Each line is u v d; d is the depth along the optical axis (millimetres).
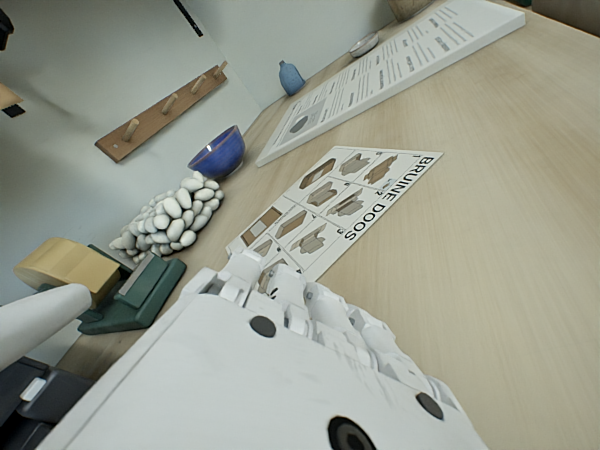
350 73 524
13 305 65
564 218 121
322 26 780
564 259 110
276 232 270
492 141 182
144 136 573
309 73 883
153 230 366
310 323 69
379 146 272
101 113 528
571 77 181
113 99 555
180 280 331
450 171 186
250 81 953
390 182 216
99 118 523
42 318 67
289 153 434
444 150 206
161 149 619
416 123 260
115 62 579
